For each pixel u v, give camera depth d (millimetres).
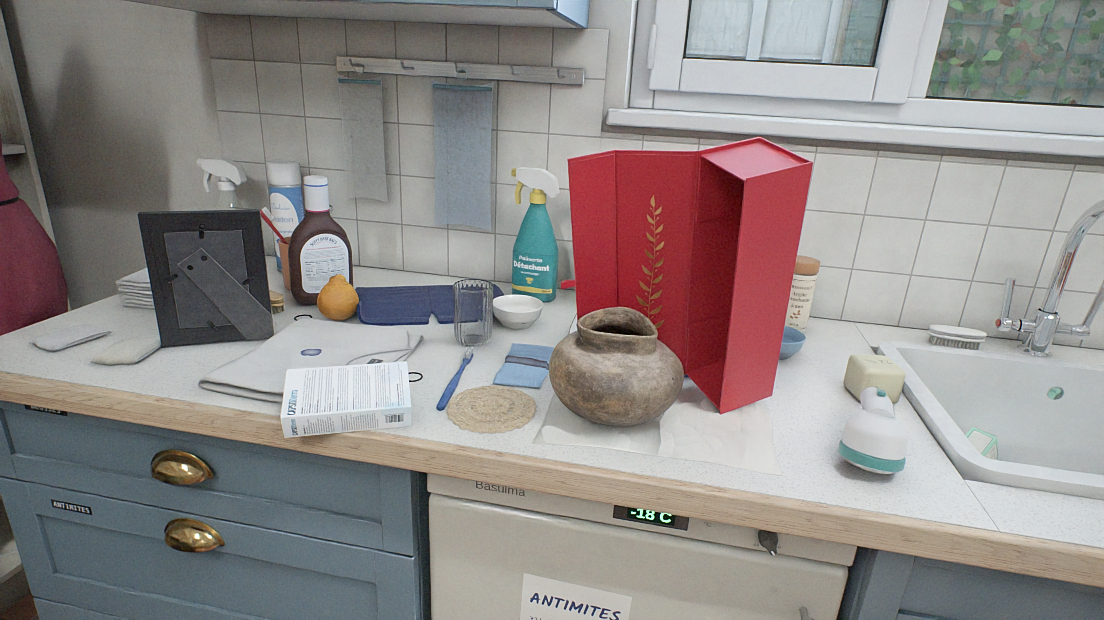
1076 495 725
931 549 662
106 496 964
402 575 888
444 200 1307
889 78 1167
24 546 1037
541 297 1250
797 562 766
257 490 901
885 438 708
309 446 786
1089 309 1099
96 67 1405
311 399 758
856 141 1147
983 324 1202
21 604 1580
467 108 1262
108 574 1030
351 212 1390
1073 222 1114
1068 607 710
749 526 697
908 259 1190
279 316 1115
